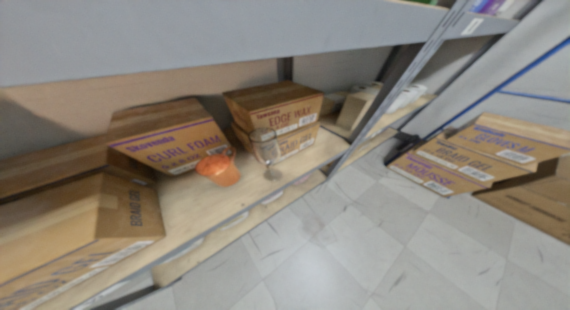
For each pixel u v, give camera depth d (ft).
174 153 1.113
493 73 2.268
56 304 0.710
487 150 1.852
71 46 0.175
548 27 1.777
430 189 2.740
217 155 1.152
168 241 0.918
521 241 2.106
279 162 1.441
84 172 0.883
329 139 1.753
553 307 1.608
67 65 0.184
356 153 3.105
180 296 1.695
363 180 2.971
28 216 0.658
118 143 0.847
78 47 0.179
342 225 2.294
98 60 0.195
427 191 2.761
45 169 0.881
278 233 2.211
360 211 2.468
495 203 2.446
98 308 1.116
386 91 1.089
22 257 0.539
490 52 2.178
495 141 1.749
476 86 2.472
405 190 2.781
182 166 1.261
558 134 1.571
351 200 2.627
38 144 1.087
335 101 2.107
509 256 1.969
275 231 2.233
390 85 1.046
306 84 2.263
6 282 0.498
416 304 1.633
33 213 0.668
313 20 0.320
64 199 0.723
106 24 0.178
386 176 3.047
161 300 1.671
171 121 0.994
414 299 1.663
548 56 1.554
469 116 2.752
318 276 1.823
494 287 1.735
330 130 1.921
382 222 2.325
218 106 1.691
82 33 0.173
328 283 1.773
